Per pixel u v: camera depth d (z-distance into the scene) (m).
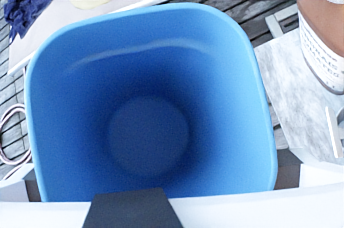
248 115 0.096
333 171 0.079
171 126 0.181
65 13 1.450
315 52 0.367
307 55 0.420
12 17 1.607
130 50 0.111
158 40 0.107
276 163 0.085
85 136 0.134
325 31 0.292
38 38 1.509
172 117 0.182
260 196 0.054
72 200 0.097
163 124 0.181
